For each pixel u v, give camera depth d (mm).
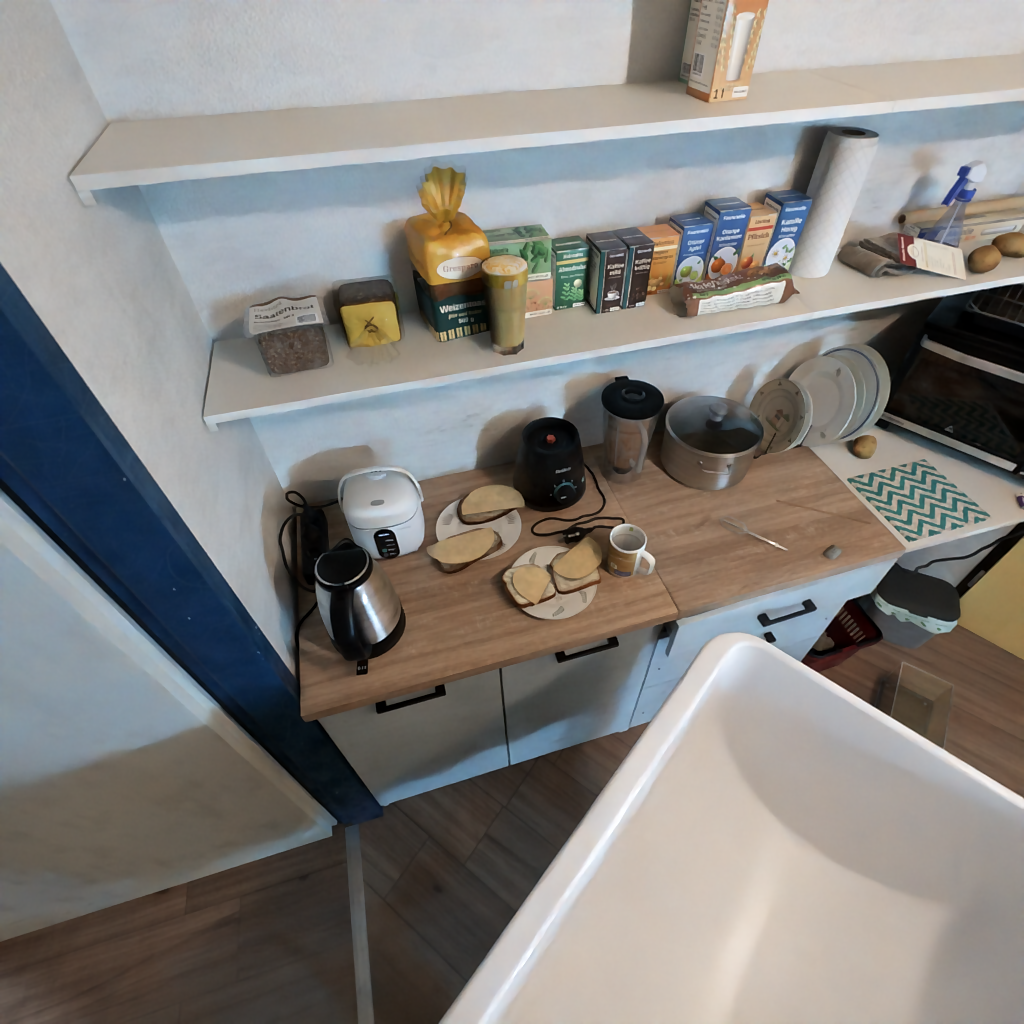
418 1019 1376
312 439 1294
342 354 1037
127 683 861
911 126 1170
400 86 876
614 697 1557
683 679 938
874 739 916
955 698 1919
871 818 1003
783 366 1573
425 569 1282
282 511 1316
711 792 1165
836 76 988
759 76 991
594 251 1070
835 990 983
